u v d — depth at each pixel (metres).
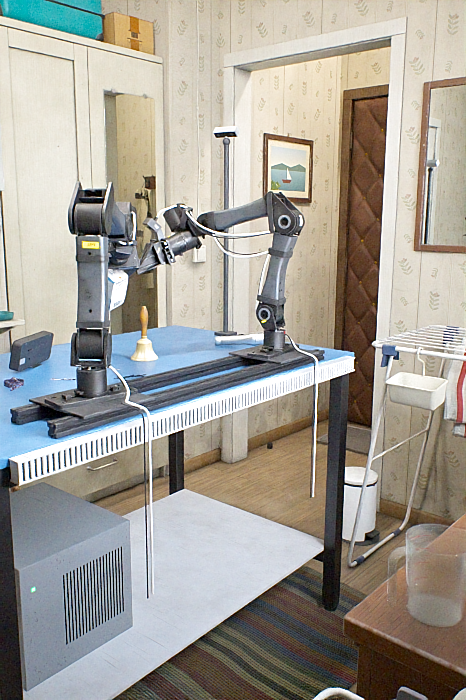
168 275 3.206
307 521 2.915
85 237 1.350
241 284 3.446
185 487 3.273
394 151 2.699
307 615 2.216
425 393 2.091
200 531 2.319
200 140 3.213
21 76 2.492
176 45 3.015
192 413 1.479
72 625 1.609
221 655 2.011
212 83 3.223
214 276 3.424
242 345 2.185
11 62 2.455
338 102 4.018
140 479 3.317
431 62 2.558
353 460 3.654
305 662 1.980
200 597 1.916
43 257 2.671
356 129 3.969
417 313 2.752
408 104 2.644
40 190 2.619
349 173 4.059
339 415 2.091
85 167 2.756
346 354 2.051
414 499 2.891
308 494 3.200
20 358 1.761
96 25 2.746
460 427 2.223
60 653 1.592
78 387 1.380
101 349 1.368
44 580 1.526
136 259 1.790
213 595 1.926
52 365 1.872
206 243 3.345
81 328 1.382
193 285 3.315
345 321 4.231
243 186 3.353
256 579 2.013
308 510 3.025
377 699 0.787
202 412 1.505
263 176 3.557
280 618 2.199
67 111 2.663
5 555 1.195
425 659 0.718
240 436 3.617
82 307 1.372
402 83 2.635
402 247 2.752
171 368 1.845
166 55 3.000
